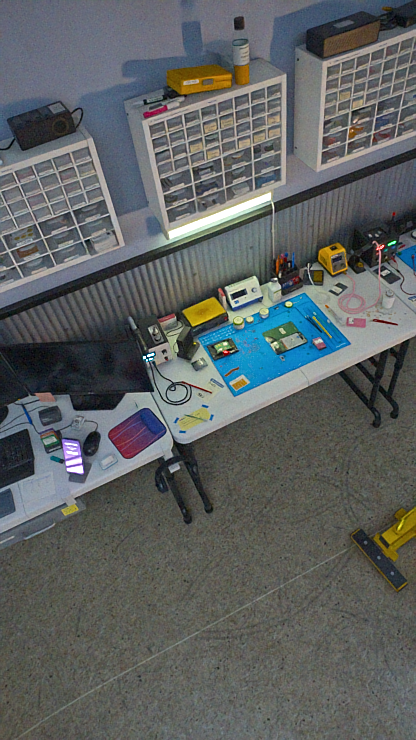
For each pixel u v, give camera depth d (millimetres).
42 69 1414
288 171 2057
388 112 1859
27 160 1406
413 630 2202
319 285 2355
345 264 2365
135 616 2360
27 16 1322
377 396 2973
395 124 1914
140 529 2622
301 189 2156
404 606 2265
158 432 1936
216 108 1552
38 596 2463
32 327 2009
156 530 2609
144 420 1969
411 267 2358
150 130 1545
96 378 1937
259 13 1571
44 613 2410
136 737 2072
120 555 2548
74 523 2681
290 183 2106
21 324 1976
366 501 2587
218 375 2089
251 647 2229
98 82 1503
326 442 2820
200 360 2123
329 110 1779
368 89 1763
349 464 2724
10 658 2303
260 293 2309
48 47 1385
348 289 2320
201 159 1671
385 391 2858
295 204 2154
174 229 1919
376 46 1642
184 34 1516
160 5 1435
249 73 1600
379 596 2302
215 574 2441
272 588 2374
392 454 2734
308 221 2286
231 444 2875
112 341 1759
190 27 1510
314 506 2599
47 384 1982
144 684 2182
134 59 1503
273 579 2399
